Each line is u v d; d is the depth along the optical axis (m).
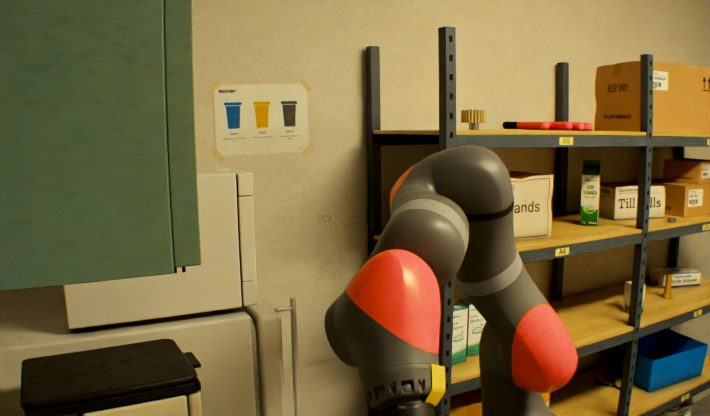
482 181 1.021
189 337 1.048
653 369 2.218
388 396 0.696
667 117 2.052
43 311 1.114
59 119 0.318
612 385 2.326
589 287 2.488
